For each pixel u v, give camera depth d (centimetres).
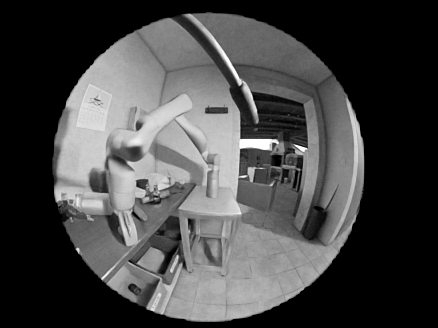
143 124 18.3
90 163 33.1
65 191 15.3
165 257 61.2
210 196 65.3
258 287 35.6
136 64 44.0
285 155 339.0
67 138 15.9
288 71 64.2
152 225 30.2
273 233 101.4
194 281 47.0
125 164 19.0
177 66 83.0
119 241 17.8
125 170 17.3
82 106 19.7
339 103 34.9
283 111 196.0
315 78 49.5
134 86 53.9
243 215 158.0
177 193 67.3
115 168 15.6
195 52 63.2
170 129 98.4
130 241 15.1
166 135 99.7
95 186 36.3
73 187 20.9
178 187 76.6
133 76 48.0
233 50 57.9
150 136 20.0
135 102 61.5
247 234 108.5
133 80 50.1
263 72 76.0
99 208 20.3
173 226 104.0
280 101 145.6
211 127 92.7
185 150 98.5
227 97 86.9
